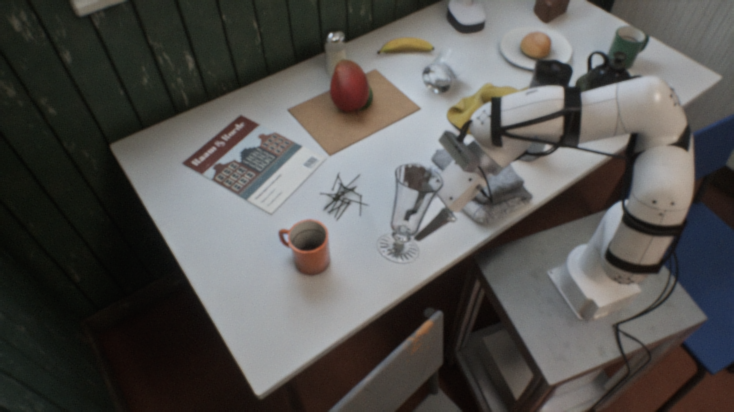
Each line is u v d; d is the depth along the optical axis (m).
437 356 1.043
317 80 1.457
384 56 1.525
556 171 1.244
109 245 1.557
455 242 1.117
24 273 1.380
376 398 0.930
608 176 2.214
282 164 1.255
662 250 0.812
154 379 1.678
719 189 2.170
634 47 1.413
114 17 1.136
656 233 0.769
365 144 1.301
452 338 1.562
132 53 1.215
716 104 1.935
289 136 1.319
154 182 1.222
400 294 1.039
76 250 1.491
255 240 1.120
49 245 1.423
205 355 1.727
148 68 1.264
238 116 1.364
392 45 1.510
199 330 1.781
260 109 1.381
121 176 1.421
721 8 1.761
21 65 1.081
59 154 1.267
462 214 1.164
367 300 1.030
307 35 1.498
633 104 0.749
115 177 1.411
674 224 0.761
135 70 1.247
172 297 1.859
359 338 1.761
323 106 1.383
